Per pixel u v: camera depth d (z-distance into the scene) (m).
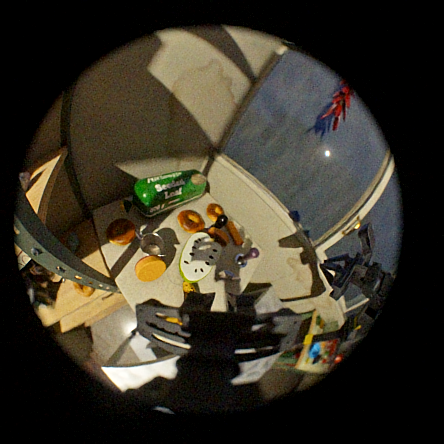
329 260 0.166
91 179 0.221
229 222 0.504
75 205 0.208
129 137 0.234
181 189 0.371
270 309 0.442
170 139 0.354
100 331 0.316
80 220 0.256
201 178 0.441
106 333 0.342
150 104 0.186
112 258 0.235
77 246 0.201
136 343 0.352
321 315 0.341
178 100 0.226
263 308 0.437
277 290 0.589
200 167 0.633
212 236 0.391
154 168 0.415
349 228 0.222
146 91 0.138
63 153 0.063
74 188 0.173
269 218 0.493
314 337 0.129
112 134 0.182
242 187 0.528
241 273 0.382
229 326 0.058
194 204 0.506
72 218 0.215
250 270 0.406
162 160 0.412
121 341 0.371
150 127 0.258
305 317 0.403
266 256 0.574
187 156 0.493
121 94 0.098
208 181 0.650
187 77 0.153
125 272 0.234
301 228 0.445
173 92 0.188
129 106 0.149
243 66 0.140
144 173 0.395
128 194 0.405
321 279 0.354
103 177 0.258
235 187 0.553
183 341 0.056
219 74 0.173
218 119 0.400
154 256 0.236
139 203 0.294
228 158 0.573
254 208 0.528
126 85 0.082
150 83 0.120
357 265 0.065
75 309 0.089
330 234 0.327
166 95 0.187
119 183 0.332
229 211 0.636
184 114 0.291
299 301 0.480
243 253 0.446
